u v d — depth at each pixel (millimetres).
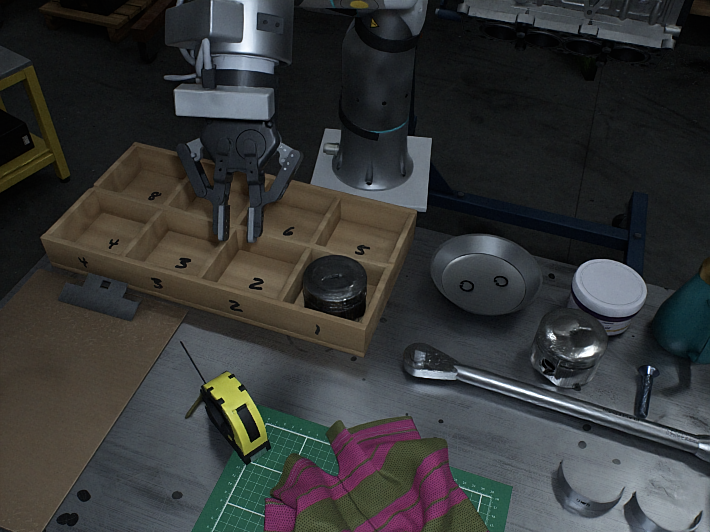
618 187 2515
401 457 732
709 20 3481
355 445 741
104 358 845
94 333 872
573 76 3066
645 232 2126
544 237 2316
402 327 894
